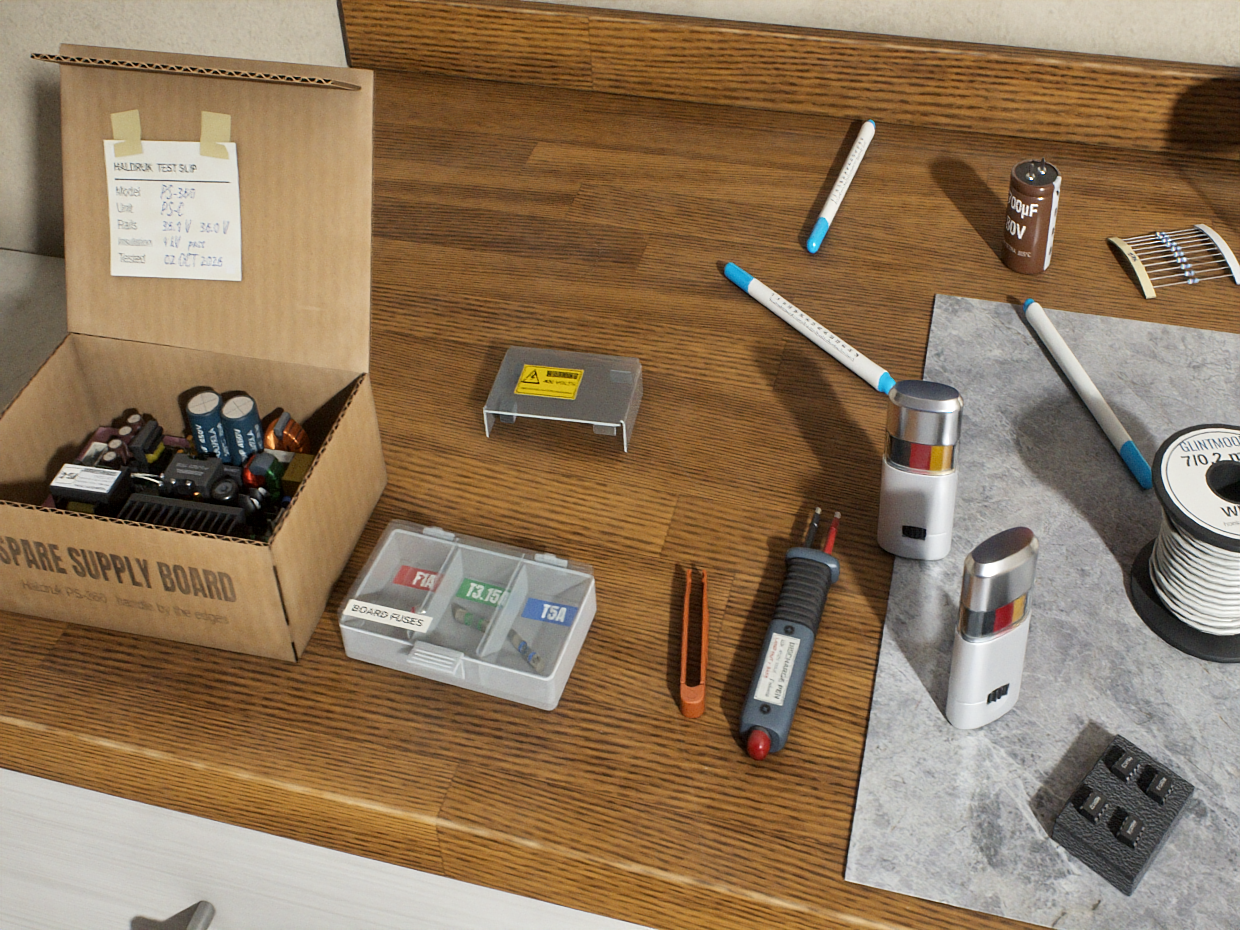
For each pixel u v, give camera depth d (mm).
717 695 582
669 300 783
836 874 520
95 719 585
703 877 521
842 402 714
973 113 894
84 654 611
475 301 789
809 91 916
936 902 510
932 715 568
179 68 609
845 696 579
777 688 565
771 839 531
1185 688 573
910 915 506
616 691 585
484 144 914
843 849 527
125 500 625
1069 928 499
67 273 672
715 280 795
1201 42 848
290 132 634
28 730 586
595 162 893
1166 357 728
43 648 614
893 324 759
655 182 873
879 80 899
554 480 680
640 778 553
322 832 567
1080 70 861
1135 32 855
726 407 714
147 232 658
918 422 590
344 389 655
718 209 848
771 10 910
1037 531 641
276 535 571
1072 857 519
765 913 518
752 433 699
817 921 512
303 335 650
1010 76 874
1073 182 855
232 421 640
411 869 578
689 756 560
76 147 659
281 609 585
